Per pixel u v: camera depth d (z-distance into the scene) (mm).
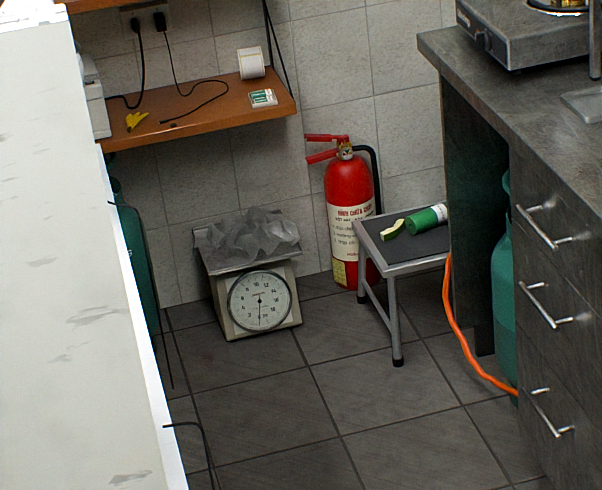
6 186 1089
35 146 1082
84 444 1228
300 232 3621
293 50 3366
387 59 3440
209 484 2948
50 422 1204
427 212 3271
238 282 3371
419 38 2799
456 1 2747
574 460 2488
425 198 3668
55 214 1115
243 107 3142
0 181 1085
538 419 2650
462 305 3164
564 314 2366
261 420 3132
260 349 3398
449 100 2894
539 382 2592
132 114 3184
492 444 2953
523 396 2716
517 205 2366
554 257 2352
